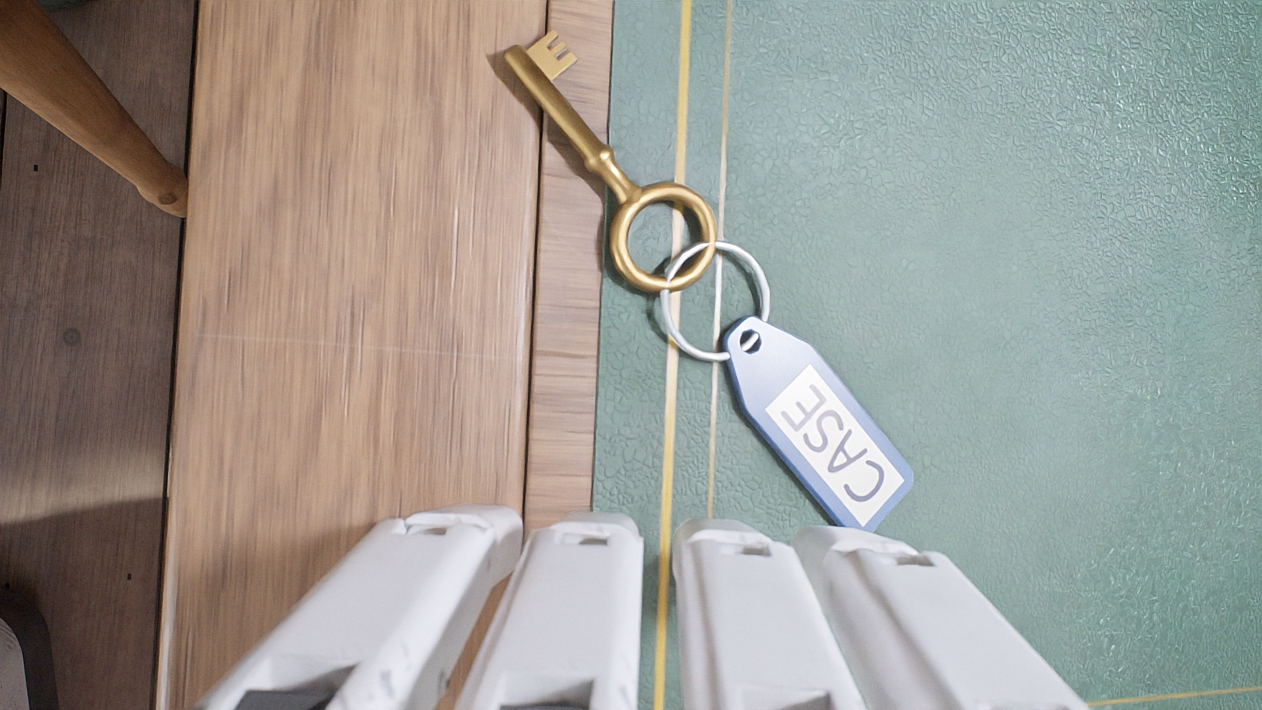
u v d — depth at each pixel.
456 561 0.093
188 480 0.138
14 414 0.769
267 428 0.142
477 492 0.153
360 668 0.068
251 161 0.142
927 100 0.185
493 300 0.155
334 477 0.145
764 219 0.172
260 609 0.141
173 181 0.713
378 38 0.149
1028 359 0.192
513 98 0.157
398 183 0.150
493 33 0.156
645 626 0.162
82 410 0.786
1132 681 0.200
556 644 0.074
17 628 0.686
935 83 0.186
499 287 0.155
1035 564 0.192
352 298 0.147
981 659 0.077
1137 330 0.203
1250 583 0.213
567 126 0.155
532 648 0.073
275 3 0.144
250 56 0.143
